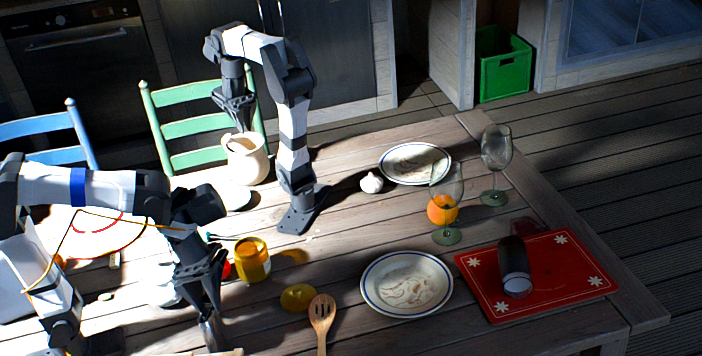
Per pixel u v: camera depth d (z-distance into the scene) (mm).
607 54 3468
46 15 2730
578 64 3448
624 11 3339
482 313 1276
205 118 2069
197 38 2957
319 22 3077
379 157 1768
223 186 1719
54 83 2906
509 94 3471
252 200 1655
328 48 3167
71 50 2844
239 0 2912
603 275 1322
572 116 3274
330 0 3030
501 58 3323
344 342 1246
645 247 2449
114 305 1385
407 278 1366
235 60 1510
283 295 1349
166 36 2943
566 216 1494
